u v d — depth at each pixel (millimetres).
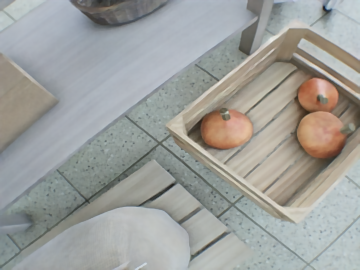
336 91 708
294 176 715
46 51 747
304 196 613
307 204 542
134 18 742
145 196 728
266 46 627
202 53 695
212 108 746
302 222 773
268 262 749
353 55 601
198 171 848
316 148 653
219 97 696
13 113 598
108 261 273
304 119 682
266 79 803
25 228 826
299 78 794
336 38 940
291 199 687
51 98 660
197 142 767
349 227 752
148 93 676
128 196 732
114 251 286
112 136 907
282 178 717
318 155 674
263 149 744
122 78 695
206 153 567
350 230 749
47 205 859
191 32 718
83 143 655
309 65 759
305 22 971
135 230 361
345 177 797
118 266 258
